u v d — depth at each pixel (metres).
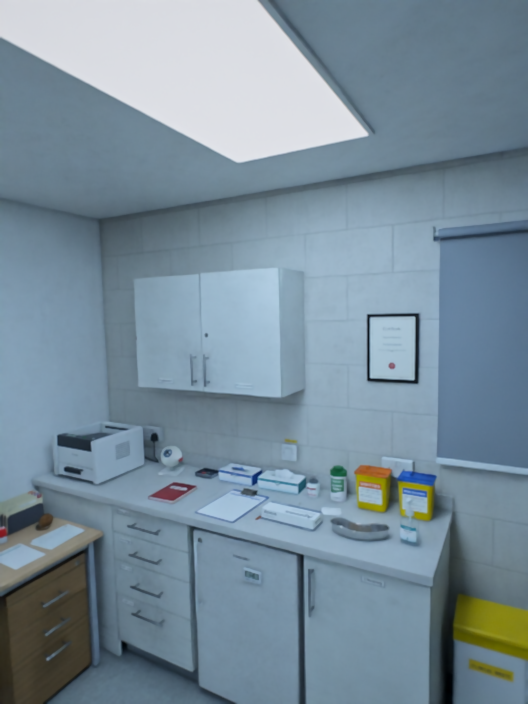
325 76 1.240
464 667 1.873
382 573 1.682
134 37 1.045
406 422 2.196
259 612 2.002
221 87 1.284
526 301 1.879
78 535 2.336
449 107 1.478
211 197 2.548
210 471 2.705
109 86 1.265
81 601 2.332
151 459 2.943
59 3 0.927
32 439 2.670
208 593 2.132
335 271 2.300
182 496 2.339
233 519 2.070
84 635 2.354
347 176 2.208
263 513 2.071
